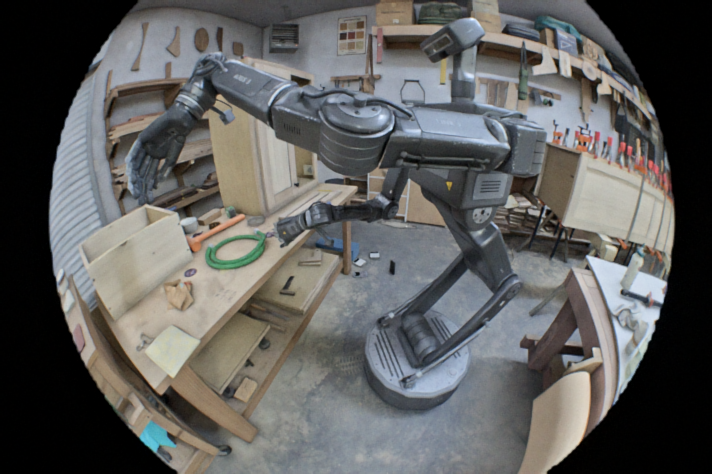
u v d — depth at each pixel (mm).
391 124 246
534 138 294
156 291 553
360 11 2311
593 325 428
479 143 275
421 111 280
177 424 367
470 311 1412
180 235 671
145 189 280
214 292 593
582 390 273
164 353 362
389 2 1799
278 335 1067
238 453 562
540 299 1436
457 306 1463
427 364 777
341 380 999
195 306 532
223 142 965
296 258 1617
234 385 774
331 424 782
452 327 1026
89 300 962
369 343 959
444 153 283
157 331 421
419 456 626
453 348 739
